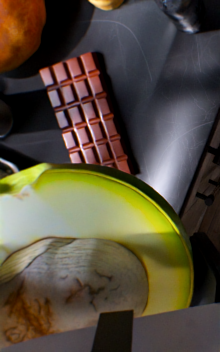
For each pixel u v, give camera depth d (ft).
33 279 0.322
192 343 0.199
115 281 0.338
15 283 0.325
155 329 0.208
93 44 1.158
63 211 0.355
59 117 1.203
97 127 1.188
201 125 1.154
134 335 0.201
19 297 0.320
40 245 0.356
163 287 0.395
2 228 0.360
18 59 1.123
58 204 0.352
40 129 1.253
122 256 0.360
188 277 0.392
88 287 0.323
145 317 0.219
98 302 0.326
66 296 0.318
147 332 0.205
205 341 0.202
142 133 1.194
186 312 0.227
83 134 1.201
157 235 0.370
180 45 1.113
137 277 0.365
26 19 1.056
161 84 1.148
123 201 0.353
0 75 1.235
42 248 0.349
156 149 1.197
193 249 0.438
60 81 1.177
